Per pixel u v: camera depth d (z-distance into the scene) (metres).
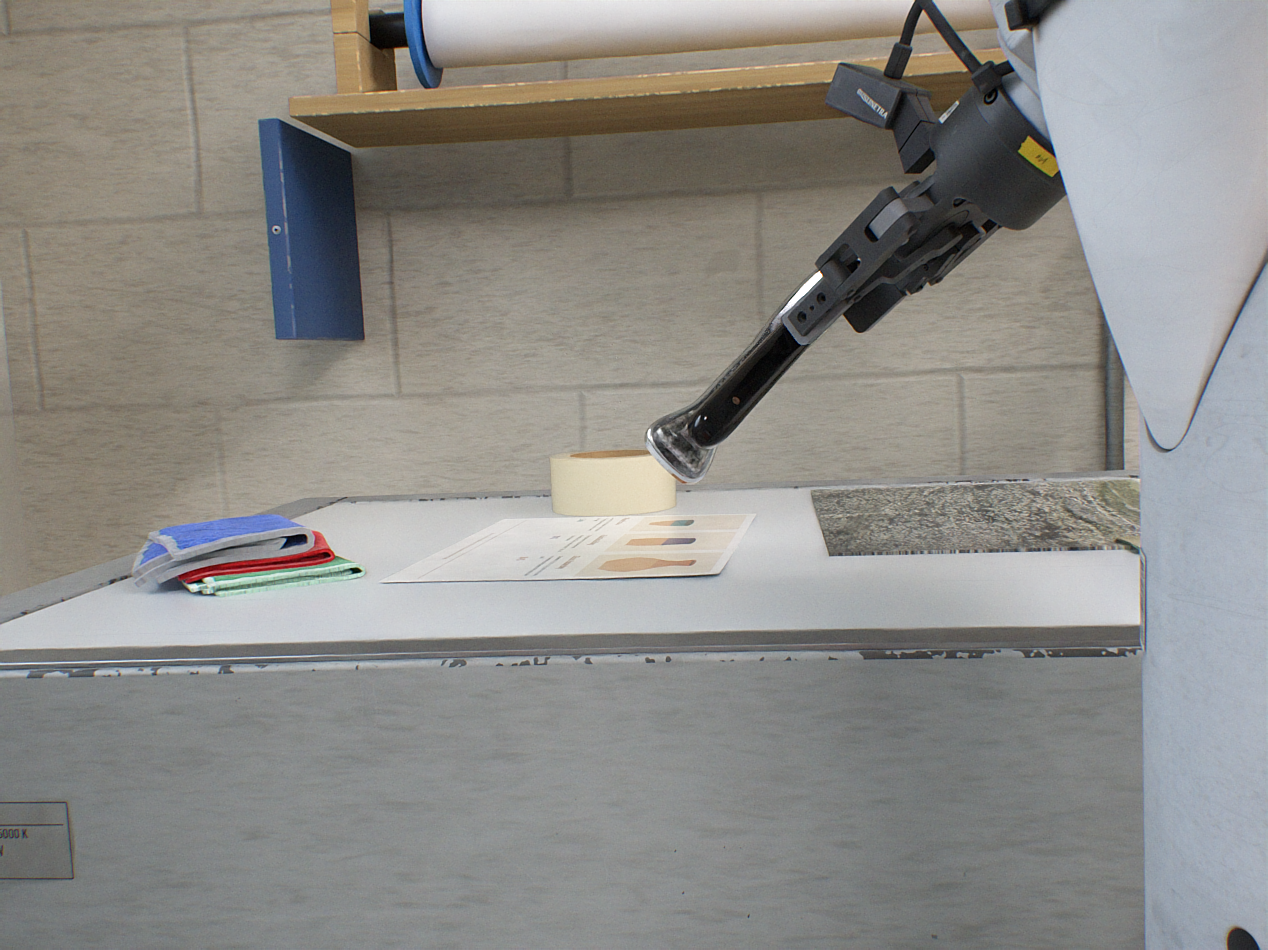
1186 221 0.211
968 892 0.550
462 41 1.192
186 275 1.384
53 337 1.406
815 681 0.547
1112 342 1.269
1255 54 0.189
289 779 0.577
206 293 1.384
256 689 0.574
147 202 1.380
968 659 0.540
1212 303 0.215
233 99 1.359
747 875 0.559
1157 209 0.216
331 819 0.576
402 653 0.571
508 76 1.327
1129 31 0.219
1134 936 0.544
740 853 0.559
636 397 1.347
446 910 0.575
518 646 0.571
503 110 1.156
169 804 0.584
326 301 1.255
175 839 0.585
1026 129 0.618
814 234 1.311
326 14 1.340
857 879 0.554
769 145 1.307
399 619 0.669
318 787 0.576
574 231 1.336
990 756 0.543
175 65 1.362
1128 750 0.537
